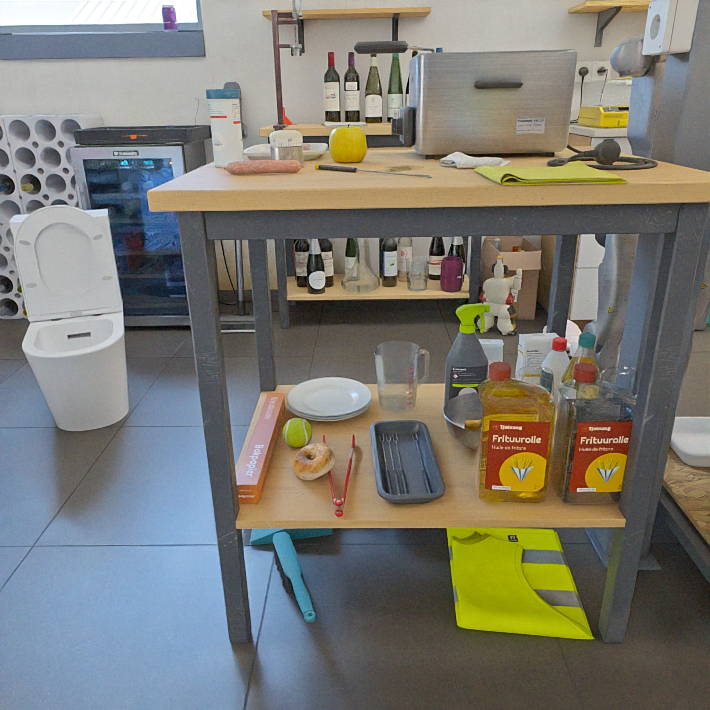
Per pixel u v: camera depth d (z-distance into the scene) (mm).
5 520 1658
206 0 2842
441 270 2933
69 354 1864
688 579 1414
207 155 3098
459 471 1293
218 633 1295
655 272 1215
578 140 2656
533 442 1132
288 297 2925
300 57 2924
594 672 1193
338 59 2925
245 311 3239
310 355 2672
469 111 1204
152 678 1198
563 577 1415
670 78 1142
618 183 886
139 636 1292
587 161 1160
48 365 1881
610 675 1186
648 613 1324
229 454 1105
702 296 1746
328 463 1250
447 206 901
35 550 1545
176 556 1514
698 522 1380
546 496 1208
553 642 1259
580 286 2721
